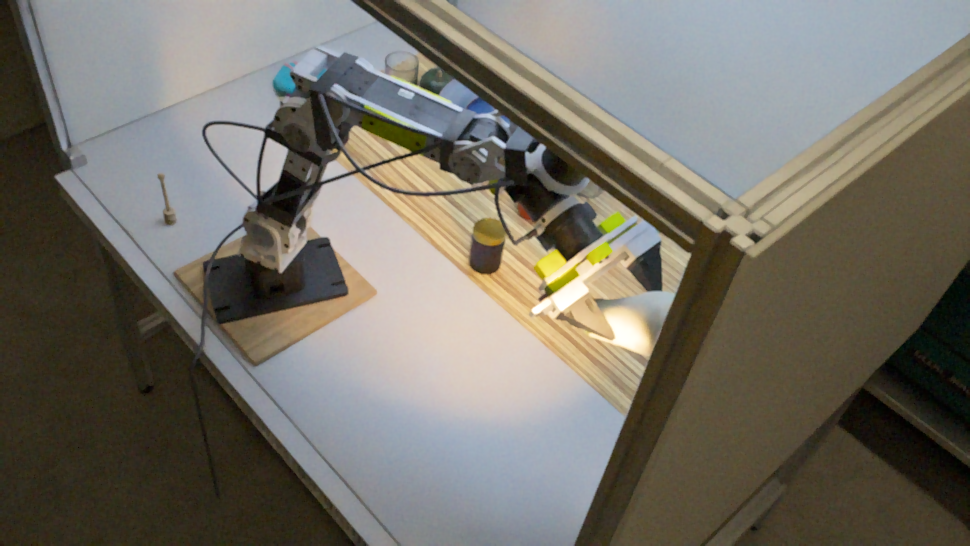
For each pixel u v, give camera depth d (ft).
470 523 4.056
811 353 2.881
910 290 3.708
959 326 6.741
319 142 3.794
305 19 6.124
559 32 6.135
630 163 1.816
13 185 8.546
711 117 5.493
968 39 2.238
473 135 3.482
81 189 5.241
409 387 4.512
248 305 4.679
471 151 3.474
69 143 5.338
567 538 4.047
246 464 6.825
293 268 4.617
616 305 3.547
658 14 5.438
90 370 7.259
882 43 4.482
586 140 1.864
